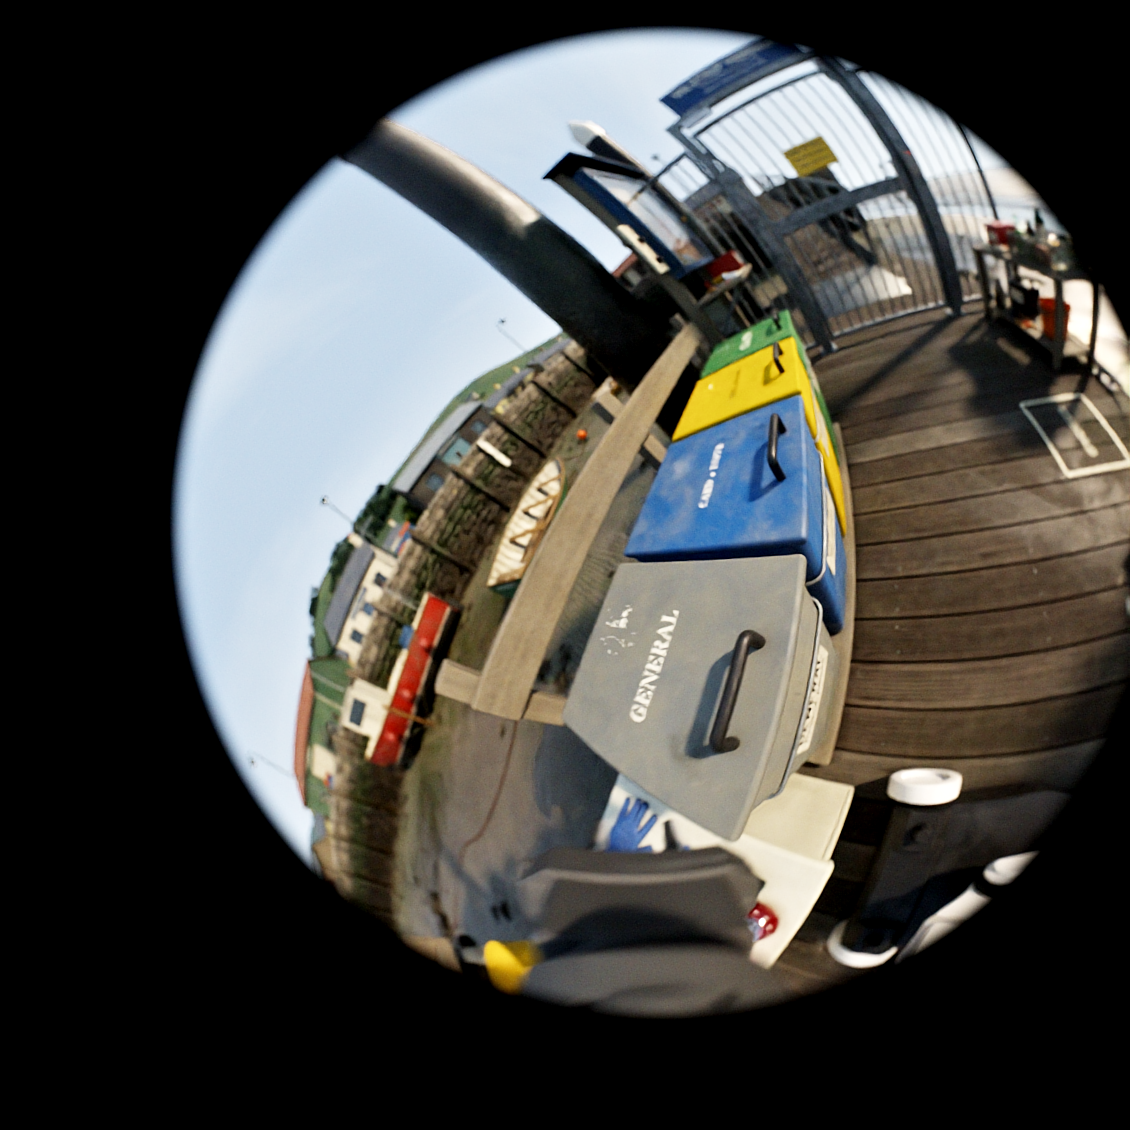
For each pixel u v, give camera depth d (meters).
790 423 0.447
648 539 0.541
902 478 0.861
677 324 1.017
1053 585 0.252
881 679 0.584
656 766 0.251
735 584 0.346
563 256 0.797
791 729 0.277
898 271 1.568
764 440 0.471
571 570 0.522
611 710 0.348
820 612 0.383
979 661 0.379
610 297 0.977
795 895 0.119
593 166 0.549
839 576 0.645
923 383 0.939
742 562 0.359
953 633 0.484
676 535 0.489
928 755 0.344
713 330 1.144
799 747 0.318
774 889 0.141
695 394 0.842
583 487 0.567
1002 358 0.556
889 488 0.888
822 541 0.450
